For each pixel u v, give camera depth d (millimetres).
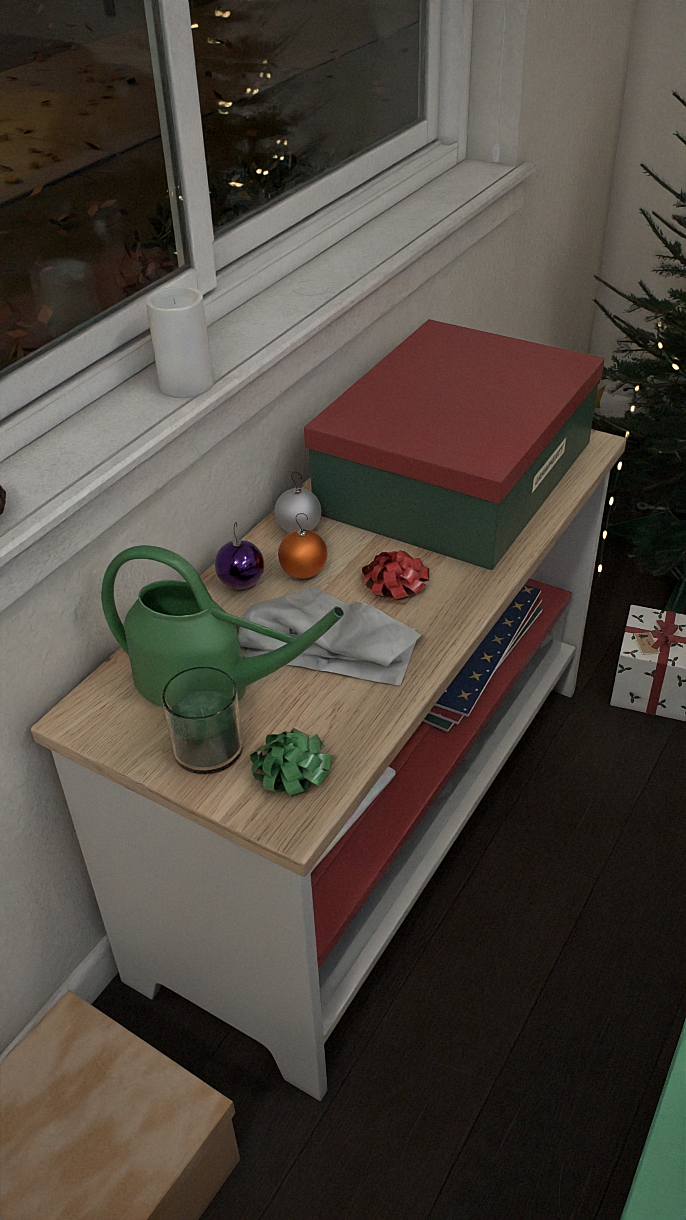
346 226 1693
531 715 1810
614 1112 1425
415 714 1225
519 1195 1350
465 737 1590
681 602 2198
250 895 1200
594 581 2285
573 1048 1495
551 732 1954
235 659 1209
